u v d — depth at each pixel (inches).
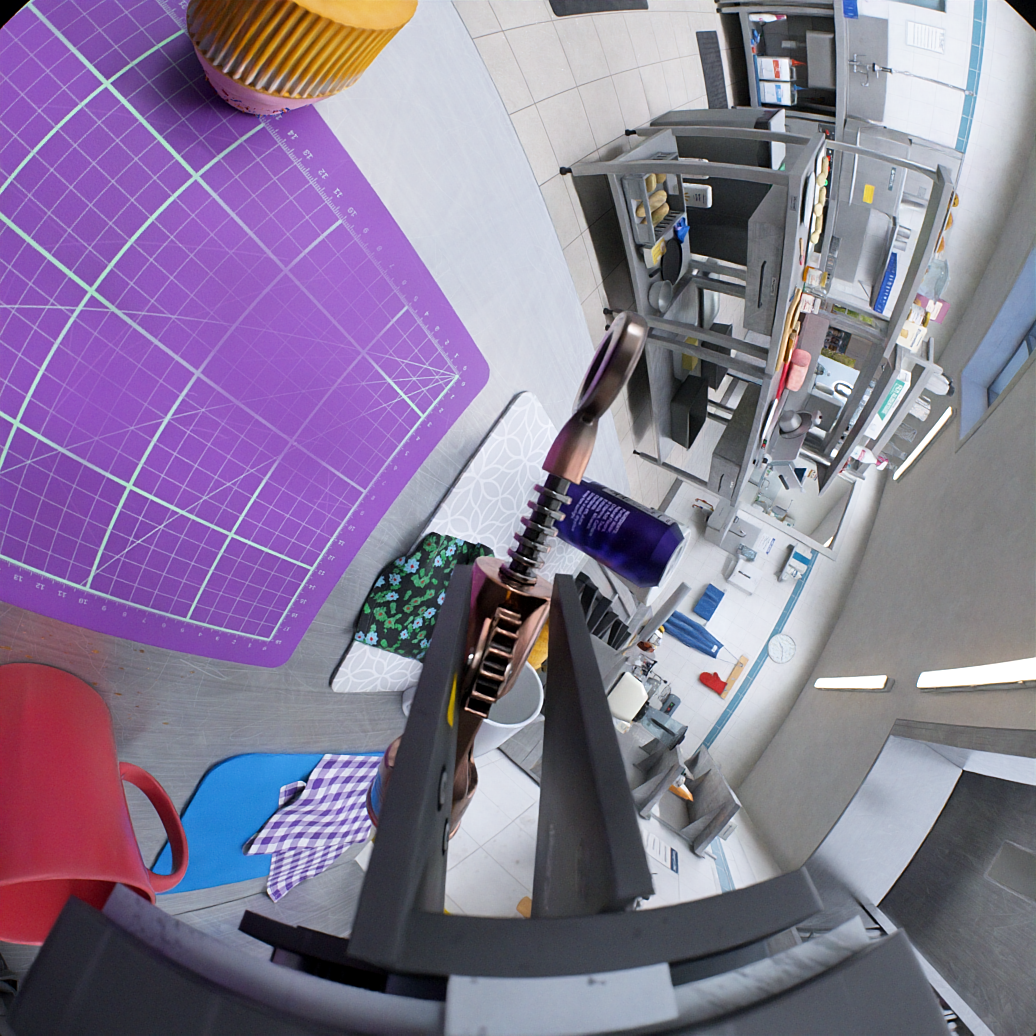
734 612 137.10
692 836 49.09
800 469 77.97
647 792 55.61
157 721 5.15
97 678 3.89
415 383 6.80
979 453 50.56
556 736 2.63
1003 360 48.27
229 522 5.19
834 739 69.85
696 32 32.80
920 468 88.61
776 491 260.66
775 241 30.90
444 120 4.05
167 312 3.06
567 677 2.54
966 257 49.08
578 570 18.97
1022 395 33.10
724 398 173.24
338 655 8.83
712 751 119.76
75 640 3.44
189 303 3.23
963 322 65.01
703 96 47.91
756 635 130.06
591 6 21.50
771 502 277.86
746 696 122.85
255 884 10.16
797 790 70.32
